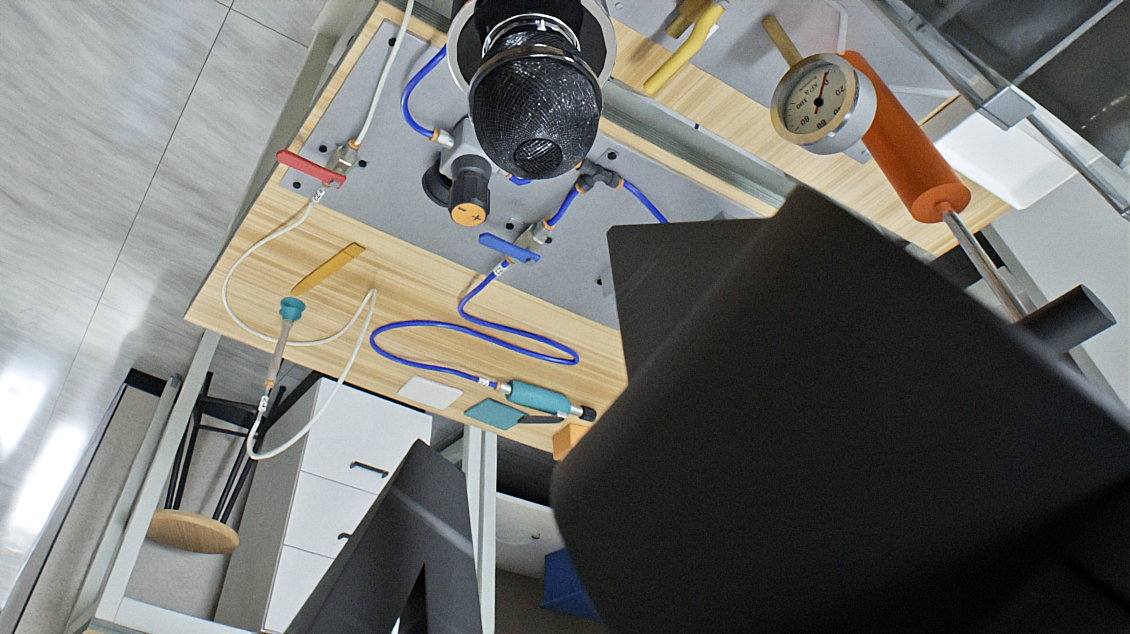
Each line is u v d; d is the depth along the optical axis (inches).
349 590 2.90
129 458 85.37
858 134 14.34
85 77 63.01
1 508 139.76
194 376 74.89
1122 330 31.18
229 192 70.55
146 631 54.86
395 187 22.55
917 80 19.66
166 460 66.65
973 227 23.40
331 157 21.26
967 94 10.65
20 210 75.50
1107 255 33.54
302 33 58.27
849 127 14.25
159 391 93.70
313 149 21.83
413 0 17.88
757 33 19.13
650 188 21.78
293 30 58.16
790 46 17.38
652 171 21.35
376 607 2.90
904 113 16.63
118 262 79.48
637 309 2.24
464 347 28.18
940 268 70.32
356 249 24.71
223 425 95.31
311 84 42.82
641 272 2.52
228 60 60.53
